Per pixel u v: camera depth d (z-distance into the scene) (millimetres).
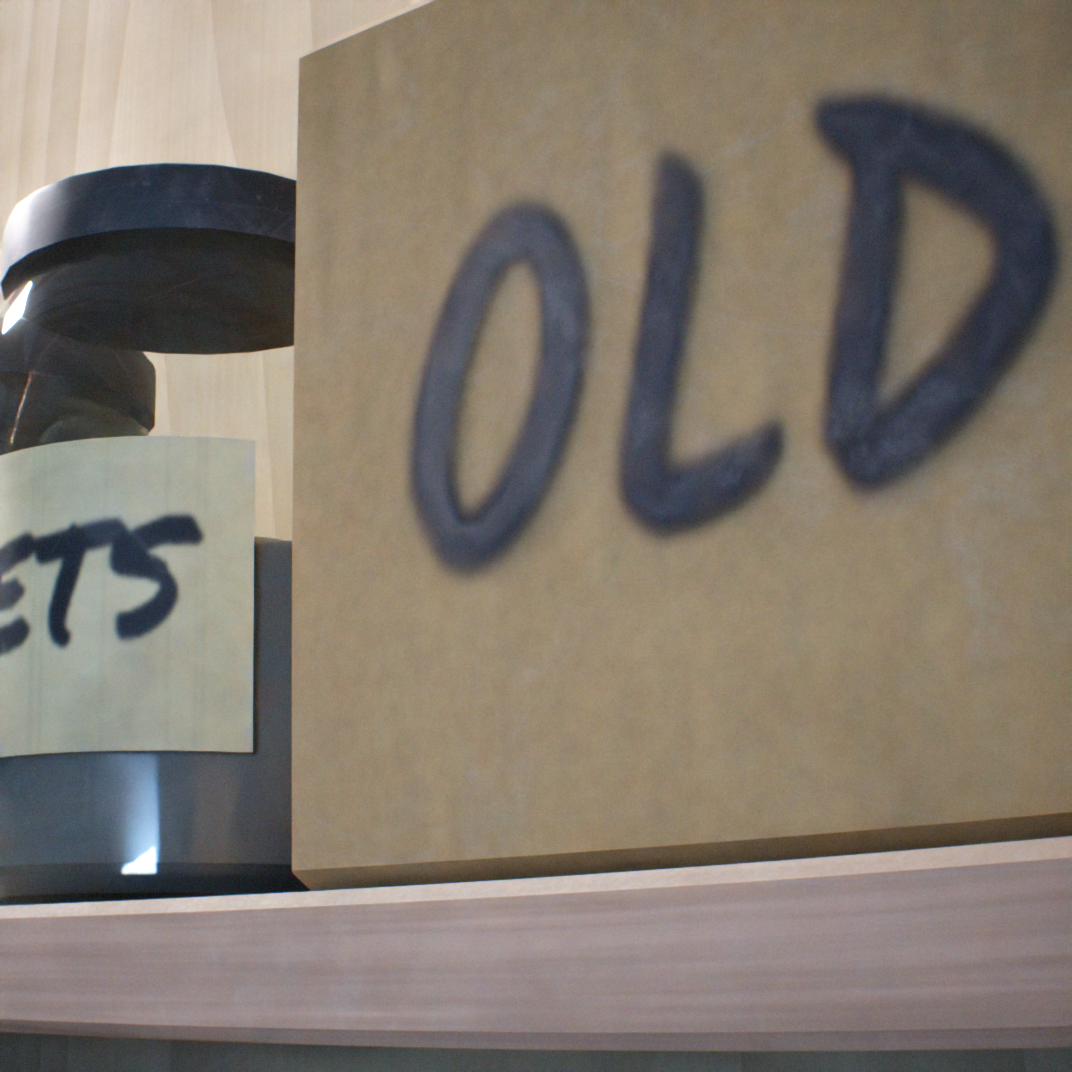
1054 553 187
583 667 221
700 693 210
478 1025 213
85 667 331
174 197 355
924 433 198
